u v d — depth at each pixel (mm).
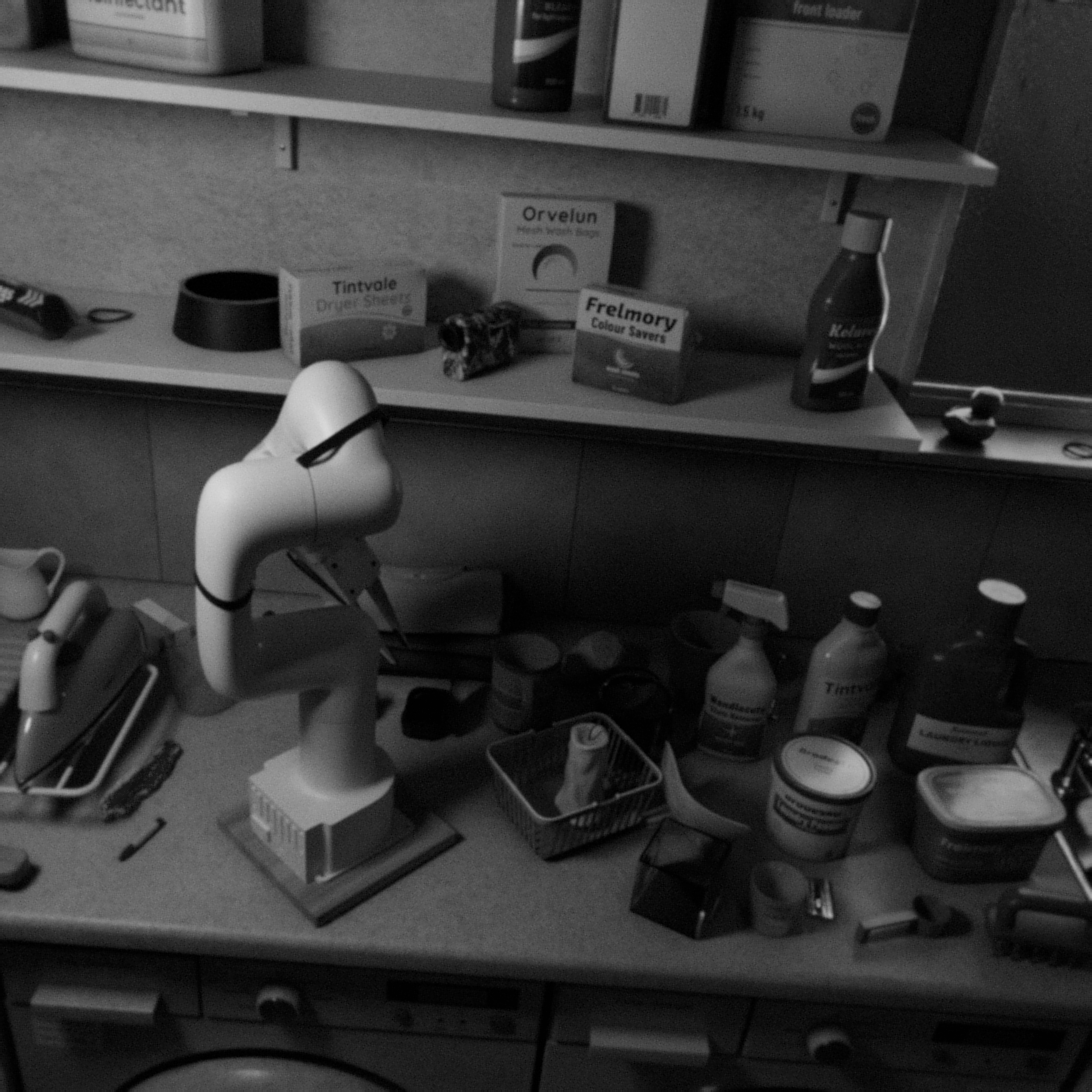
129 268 1449
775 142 1141
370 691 1135
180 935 1128
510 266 1346
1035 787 1299
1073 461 1565
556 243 1343
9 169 1390
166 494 1599
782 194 1390
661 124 1140
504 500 1595
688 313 1248
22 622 1553
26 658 1174
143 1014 1196
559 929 1170
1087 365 1653
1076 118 1484
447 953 1136
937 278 1427
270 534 936
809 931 1200
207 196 1402
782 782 1264
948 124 1346
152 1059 1280
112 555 1651
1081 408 1668
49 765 1195
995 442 1599
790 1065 1267
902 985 1152
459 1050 1263
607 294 1264
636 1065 1271
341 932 1141
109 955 1189
